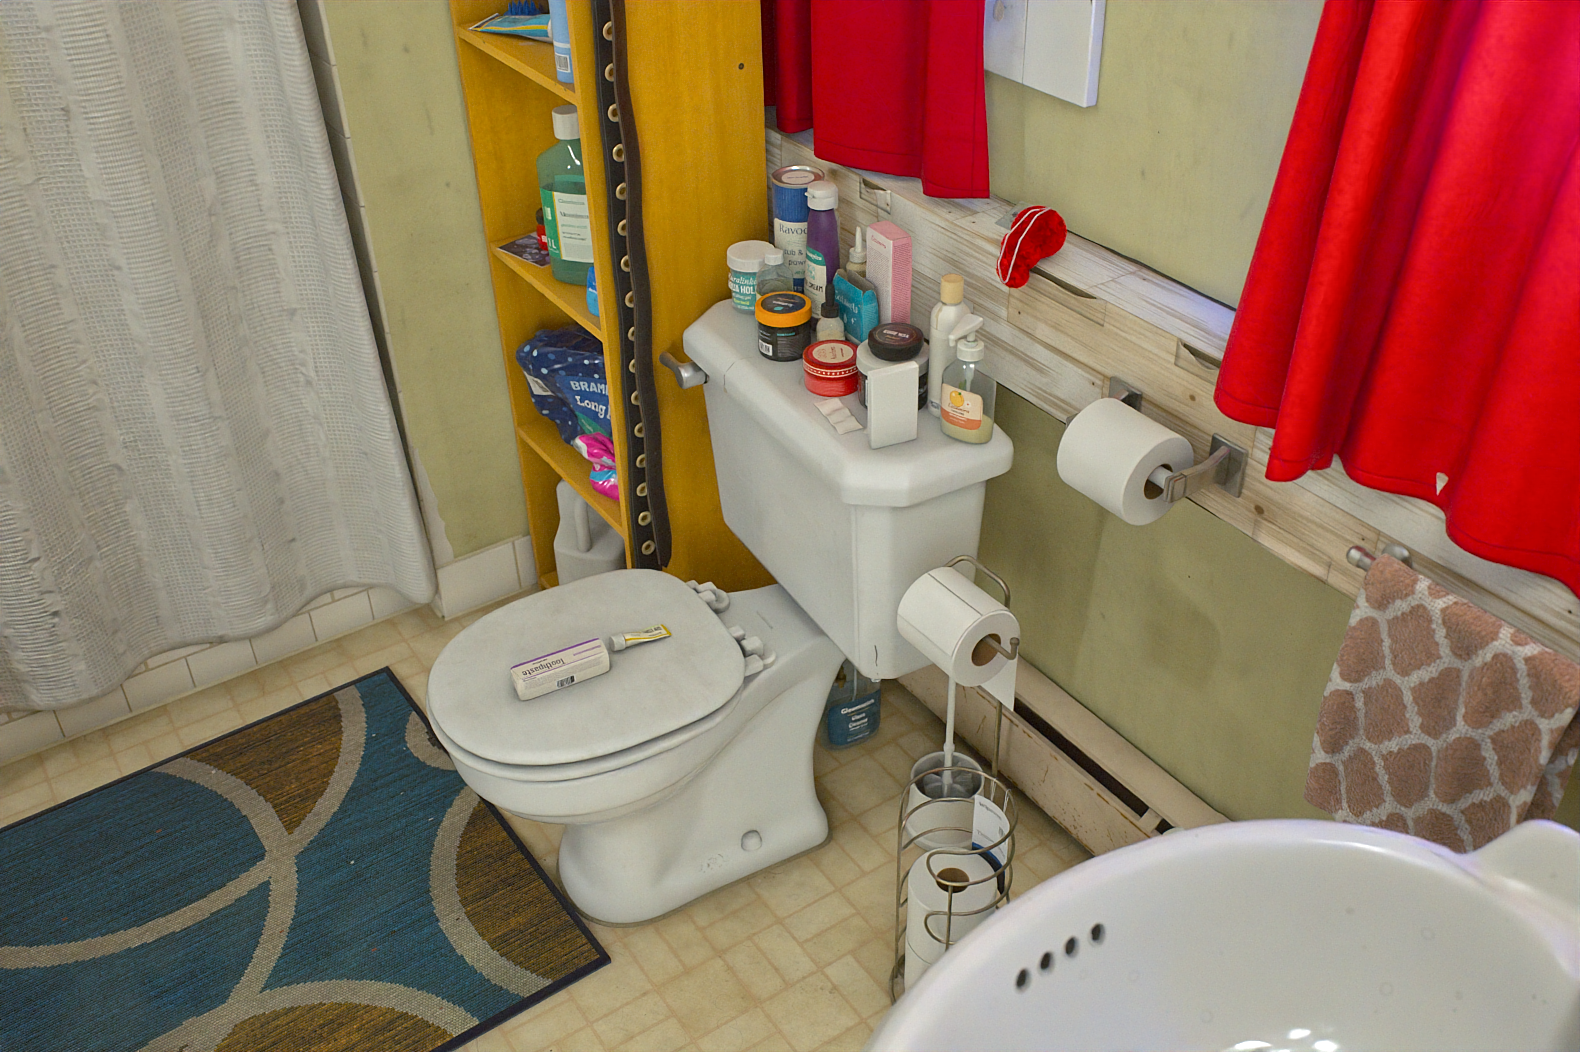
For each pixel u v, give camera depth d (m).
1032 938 1.046
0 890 2.180
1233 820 1.955
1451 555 1.389
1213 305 1.655
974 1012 1.018
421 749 2.401
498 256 2.344
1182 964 1.120
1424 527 1.405
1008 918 1.042
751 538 2.117
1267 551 1.733
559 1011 1.989
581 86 1.876
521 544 2.713
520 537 2.711
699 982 2.022
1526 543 1.289
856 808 2.280
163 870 2.203
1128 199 1.730
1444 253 1.257
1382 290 1.341
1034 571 2.146
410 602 2.721
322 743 2.419
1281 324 1.446
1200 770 1.978
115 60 1.991
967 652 1.627
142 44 2.013
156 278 2.144
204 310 2.217
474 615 2.704
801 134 2.134
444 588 2.663
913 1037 0.969
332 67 2.127
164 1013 1.992
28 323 2.109
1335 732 1.483
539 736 1.824
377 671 2.565
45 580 2.249
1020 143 1.857
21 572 2.224
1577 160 1.134
